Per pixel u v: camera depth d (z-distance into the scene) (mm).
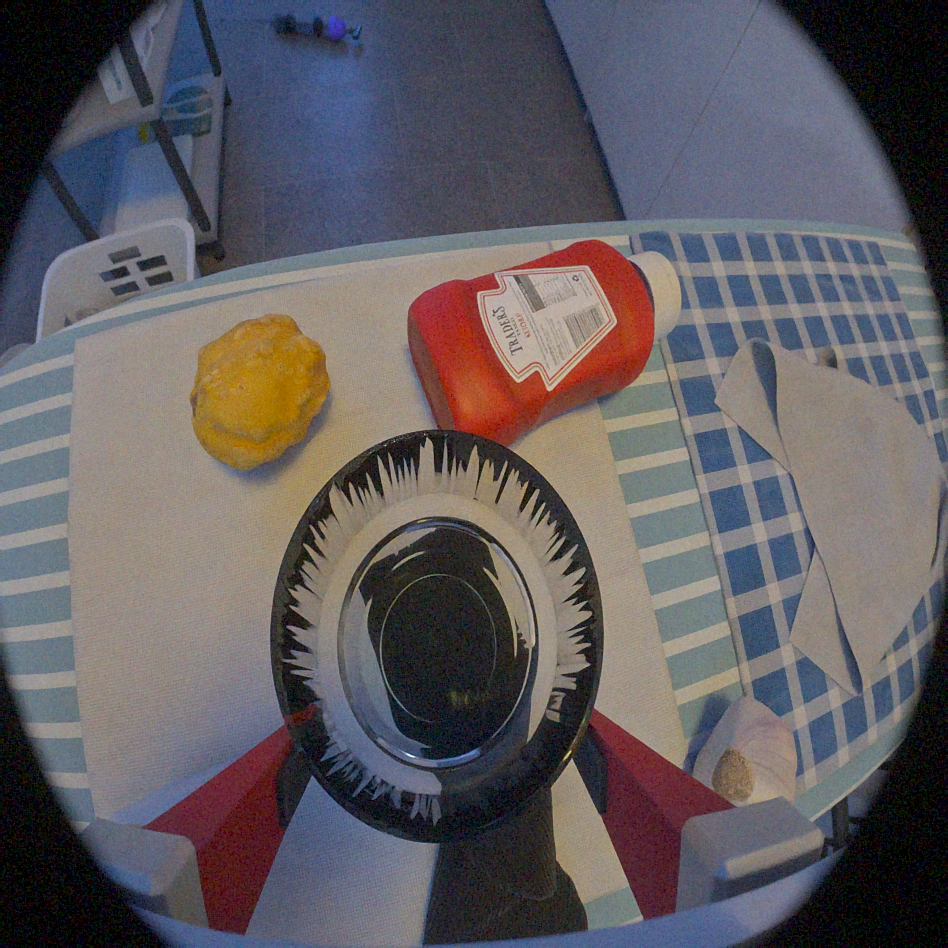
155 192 1142
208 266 1215
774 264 332
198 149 1197
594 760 96
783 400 289
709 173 965
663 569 263
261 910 194
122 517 233
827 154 661
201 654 222
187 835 61
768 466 286
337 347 273
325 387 240
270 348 202
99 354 254
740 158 866
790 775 190
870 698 253
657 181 1161
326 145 1368
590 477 271
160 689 215
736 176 887
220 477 246
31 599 215
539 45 1616
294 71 1443
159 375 256
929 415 319
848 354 322
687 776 76
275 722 218
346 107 1420
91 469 237
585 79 1430
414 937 200
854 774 242
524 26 1639
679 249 320
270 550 239
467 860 200
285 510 245
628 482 274
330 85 1440
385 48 1517
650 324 245
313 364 220
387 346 277
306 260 287
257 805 79
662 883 65
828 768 239
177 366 258
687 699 245
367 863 207
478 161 1417
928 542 258
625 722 238
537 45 1614
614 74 1260
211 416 193
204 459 247
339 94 1433
